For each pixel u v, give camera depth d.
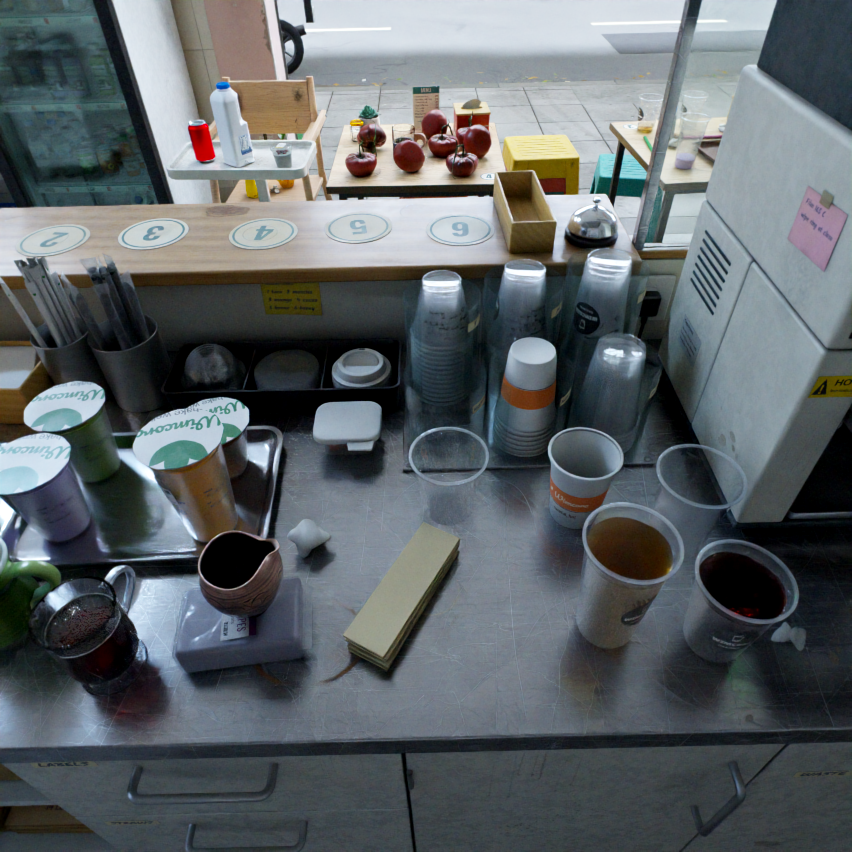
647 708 0.645
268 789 0.670
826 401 0.639
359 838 0.903
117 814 0.806
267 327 1.078
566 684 0.664
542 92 5.153
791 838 0.945
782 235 0.662
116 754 0.638
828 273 0.588
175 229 1.055
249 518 0.830
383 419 0.970
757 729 0.628
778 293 0.676
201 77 2.768
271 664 0.686
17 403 0.946
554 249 0.985
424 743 0.633
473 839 0.917
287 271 0.955
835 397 0.636
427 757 0.687
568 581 0.756
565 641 0.700
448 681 0.669
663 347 1.002
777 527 0.784
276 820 0.836
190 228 1.059
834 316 0.581
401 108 4.917
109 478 0.886
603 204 1.100
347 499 0.855
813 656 0.682
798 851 1.000
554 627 0.712
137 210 1.114
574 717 0.640
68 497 0.767
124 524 0.826
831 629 0.705
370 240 1.015
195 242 1.022
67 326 0.942
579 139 4.354
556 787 0.764
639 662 0.681
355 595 0.746
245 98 2.409
